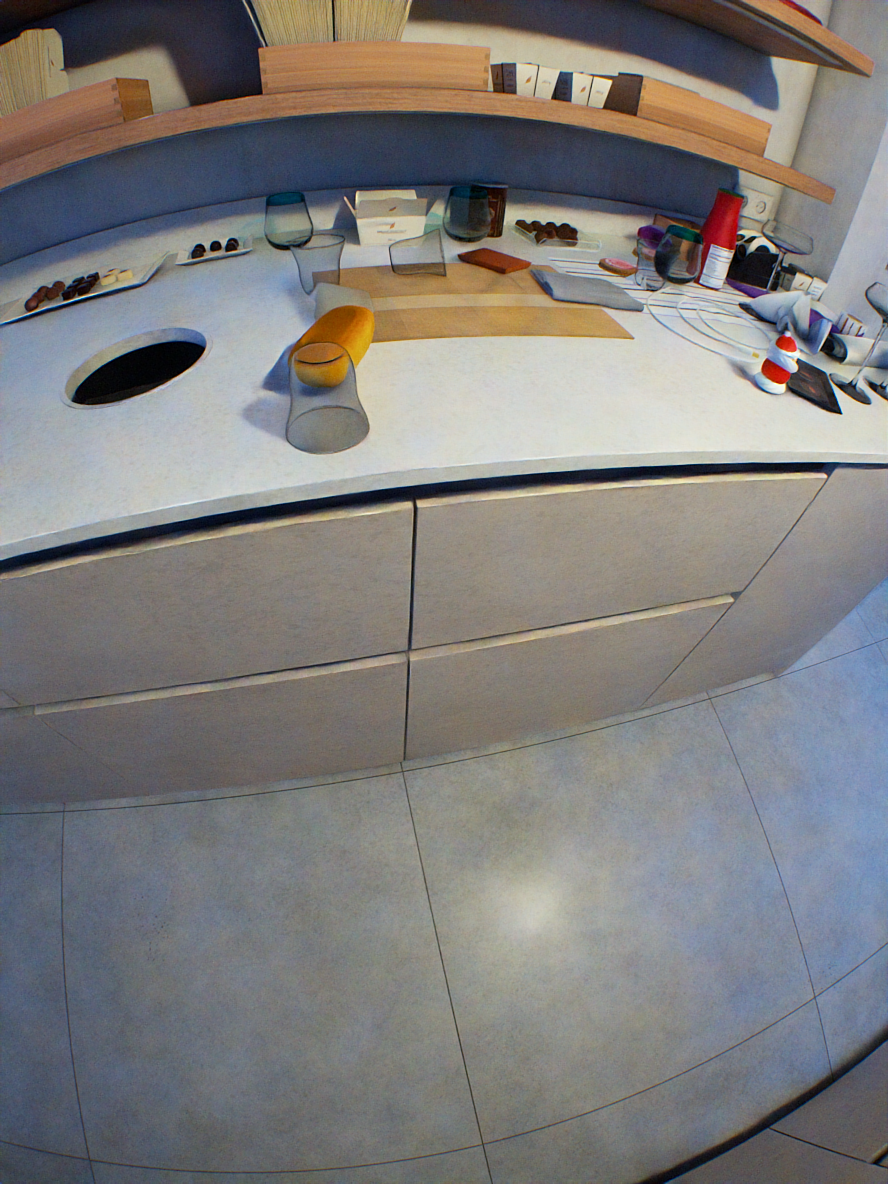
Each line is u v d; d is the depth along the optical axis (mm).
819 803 1092
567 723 1142
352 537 498
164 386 512
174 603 525
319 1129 721
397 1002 893
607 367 542
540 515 522
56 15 370
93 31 426
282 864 1062
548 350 558
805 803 1097
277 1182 637
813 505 595
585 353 560
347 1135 715
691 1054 775
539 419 470
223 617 564
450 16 538
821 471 552
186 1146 667
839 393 583
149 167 693
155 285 733
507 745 1230
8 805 1088
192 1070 777
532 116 531
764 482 535
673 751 1208
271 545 485
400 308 612
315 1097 764
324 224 877
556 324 598
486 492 494
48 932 918
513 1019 865
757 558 688
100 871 1020
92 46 451
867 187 612
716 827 1085
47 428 482
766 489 547
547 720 1089
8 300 804
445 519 502
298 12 410
